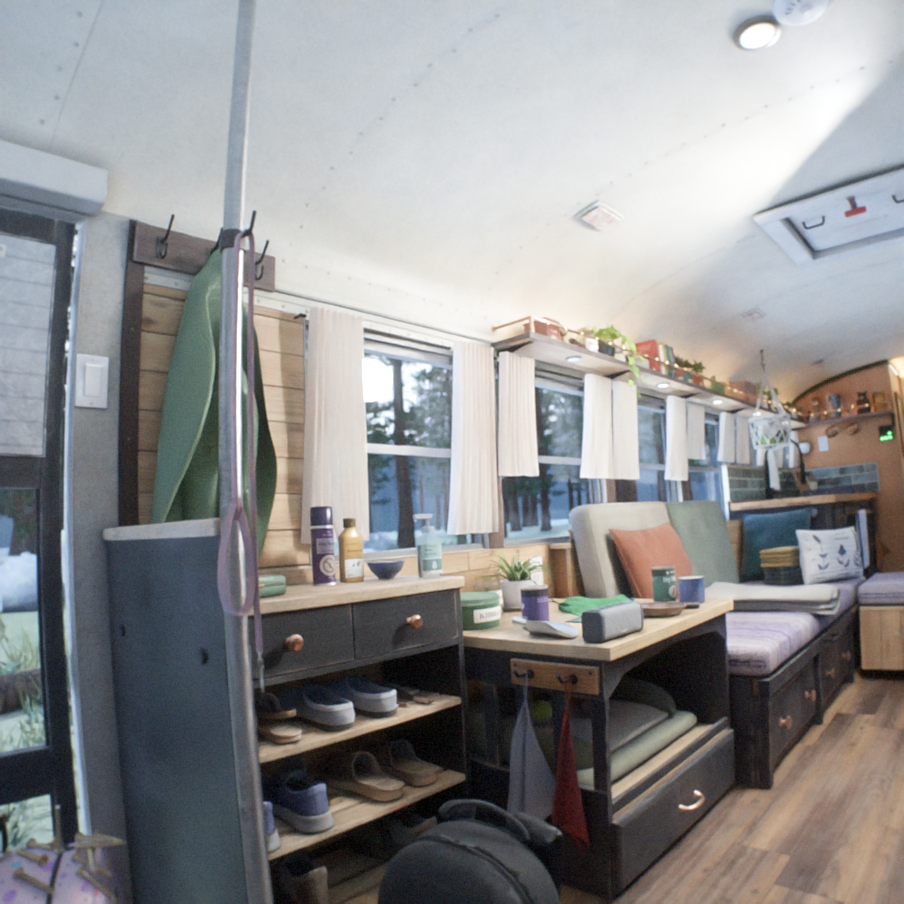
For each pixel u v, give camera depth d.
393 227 1.843
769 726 1.761
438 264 2.044
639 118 1.598
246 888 0.813
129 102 1.209
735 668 1.850
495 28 1.250
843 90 1.463
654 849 1.388
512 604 2.010
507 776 1.497
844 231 2.318
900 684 2.559
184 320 1.365
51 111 1.150
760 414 4.124
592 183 1.884
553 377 2.571
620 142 1.699
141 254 1.369
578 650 1.378
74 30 1.033
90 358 1.278
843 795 1.621
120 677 1.188
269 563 1.544
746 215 2.171
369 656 1.350
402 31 1.226
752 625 2.118
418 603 1.470
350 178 1.627
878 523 4.492
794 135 1.681
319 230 1.725
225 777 0.853
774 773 1.852
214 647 0.879
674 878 1.333
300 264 1.719
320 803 1.216
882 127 1.613
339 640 1.300
